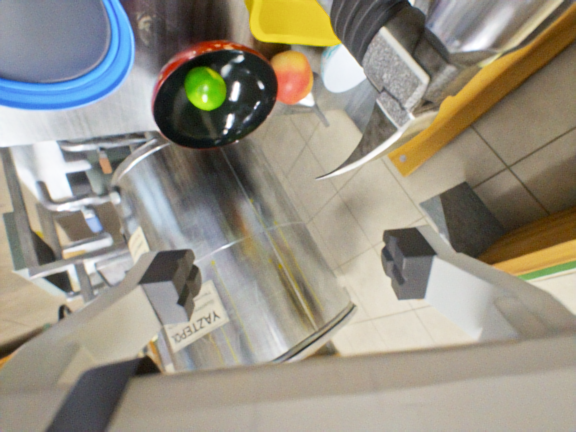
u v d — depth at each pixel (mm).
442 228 434
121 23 287
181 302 79
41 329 3505
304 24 365
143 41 328
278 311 545
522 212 477
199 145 433
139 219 632
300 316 554
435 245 78
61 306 1006
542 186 445
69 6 263
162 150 648
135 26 310
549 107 412
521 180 465
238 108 449
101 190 1261
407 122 95
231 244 581
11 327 2988
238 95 436
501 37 65
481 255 431
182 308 79
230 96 435
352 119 693
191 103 412
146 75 366
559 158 419
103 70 322
